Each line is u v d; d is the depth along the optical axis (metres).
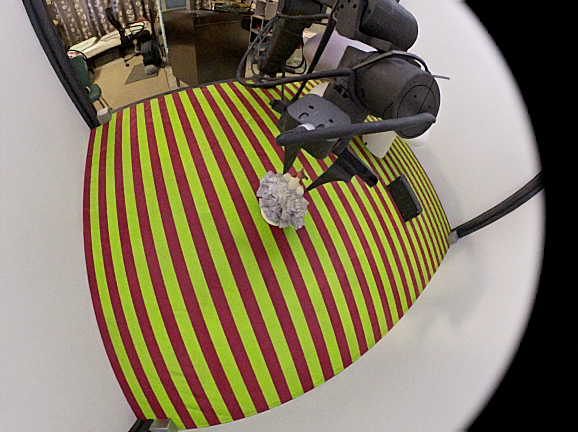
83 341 0.207
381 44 0.063
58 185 0.273
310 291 0.301
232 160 0.401
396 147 0.463
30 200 0.187
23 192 0.172
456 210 0.310
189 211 0.355
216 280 0.310
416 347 0.146
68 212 0.295
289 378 0.240
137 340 0.264
